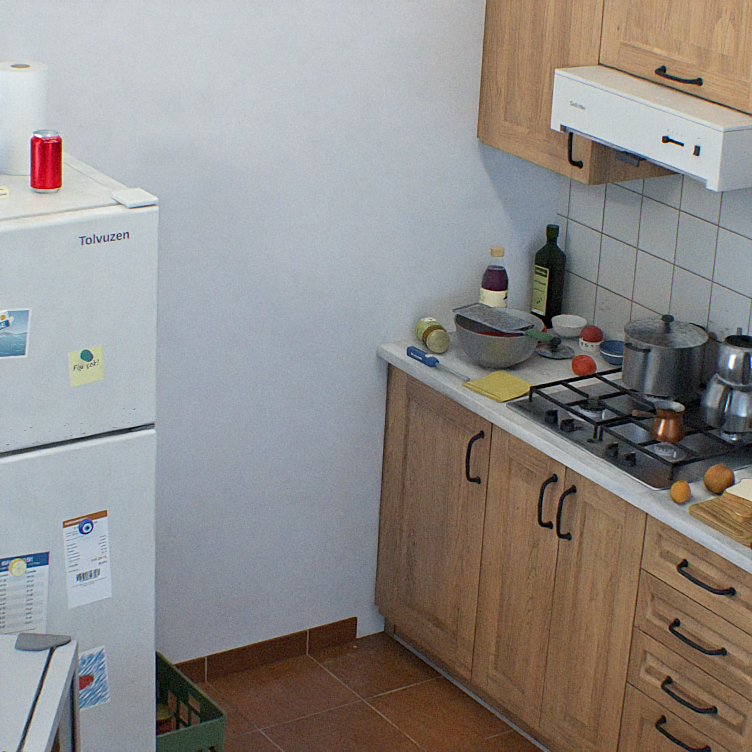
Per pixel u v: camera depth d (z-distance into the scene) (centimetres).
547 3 488.1
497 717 525.0
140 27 458.1
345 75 495.7
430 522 526.5
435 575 528.7
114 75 458.5
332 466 536.2
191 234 485.8
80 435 400.7
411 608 542.9
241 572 530.6
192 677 531.9
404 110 509.8
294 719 518.8
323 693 532.4
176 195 479.5
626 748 469.3
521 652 501.0
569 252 549.5
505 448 492.0
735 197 489.2
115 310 395.4
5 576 401.3
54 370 391.9
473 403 497.1
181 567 518.5
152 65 463.4
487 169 532.0
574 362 516.0
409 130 512.8
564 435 476.6
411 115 511.6
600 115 456.6
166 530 511.7
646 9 457.4
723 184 428.2
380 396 537.5
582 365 514.2
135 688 430.4
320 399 526.1
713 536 429.0
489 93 514.5
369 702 529.2
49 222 380.4
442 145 520.6
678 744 445.2
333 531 544.1
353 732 514.2
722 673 435.2
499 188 536.6
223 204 488.1
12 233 376.2
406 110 510.1
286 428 522.9
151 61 462.9
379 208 515.9
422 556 532.6
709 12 439.5
